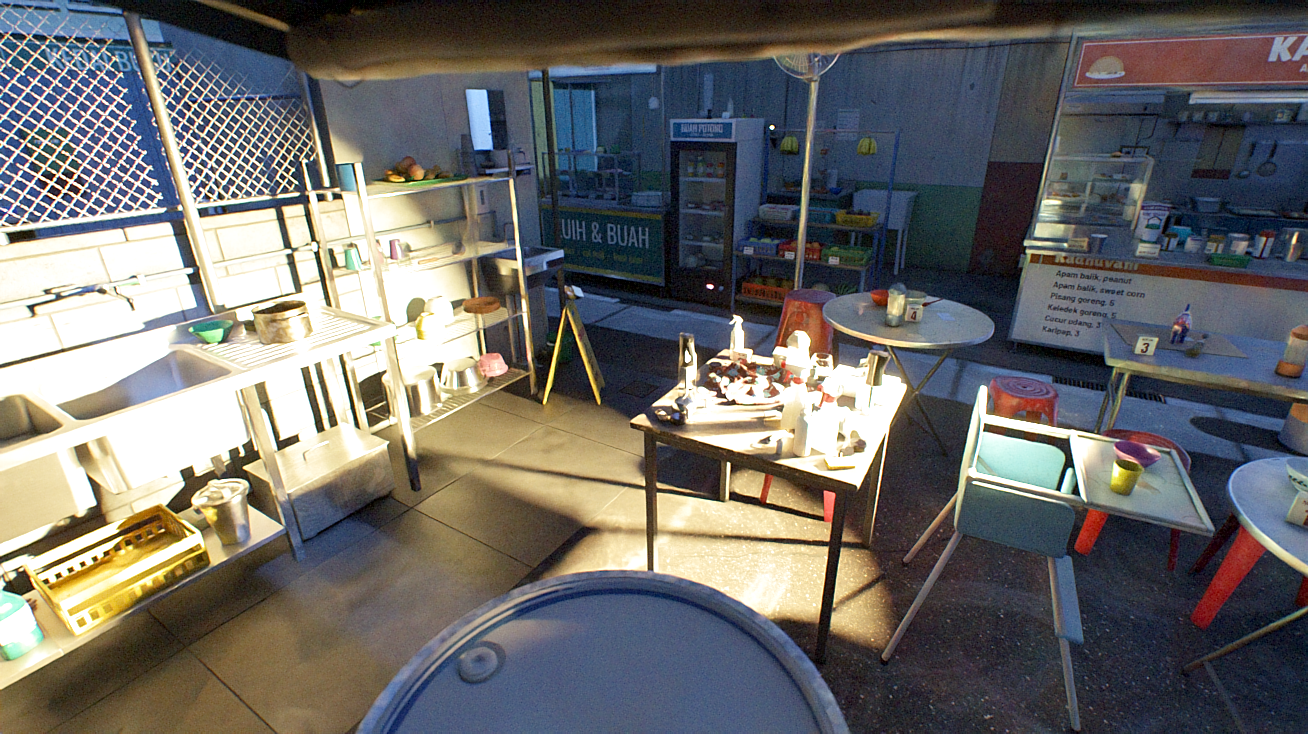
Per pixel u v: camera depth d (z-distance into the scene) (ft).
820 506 9.063
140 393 7.462
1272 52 10.498
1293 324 11.656
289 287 9.404
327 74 2.037
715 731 2.461
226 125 11.032
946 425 11.323
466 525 8.713
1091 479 5.453
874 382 6.319
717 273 17.598
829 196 21.274
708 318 17.252
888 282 20.614
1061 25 1.016
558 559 8.049
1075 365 13.875
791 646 2.769
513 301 13.657
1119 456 5.641
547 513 8.957
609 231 19.092
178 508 8.677
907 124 21.075
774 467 5.777
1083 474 5.460
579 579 3.181
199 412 6.723
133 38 7.033
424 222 11.255
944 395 12.502
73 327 7.302
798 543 8.297
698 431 6.323
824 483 5.708
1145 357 8.050
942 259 21.955
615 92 26.752
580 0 1.264
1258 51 10.585
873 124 21.653
